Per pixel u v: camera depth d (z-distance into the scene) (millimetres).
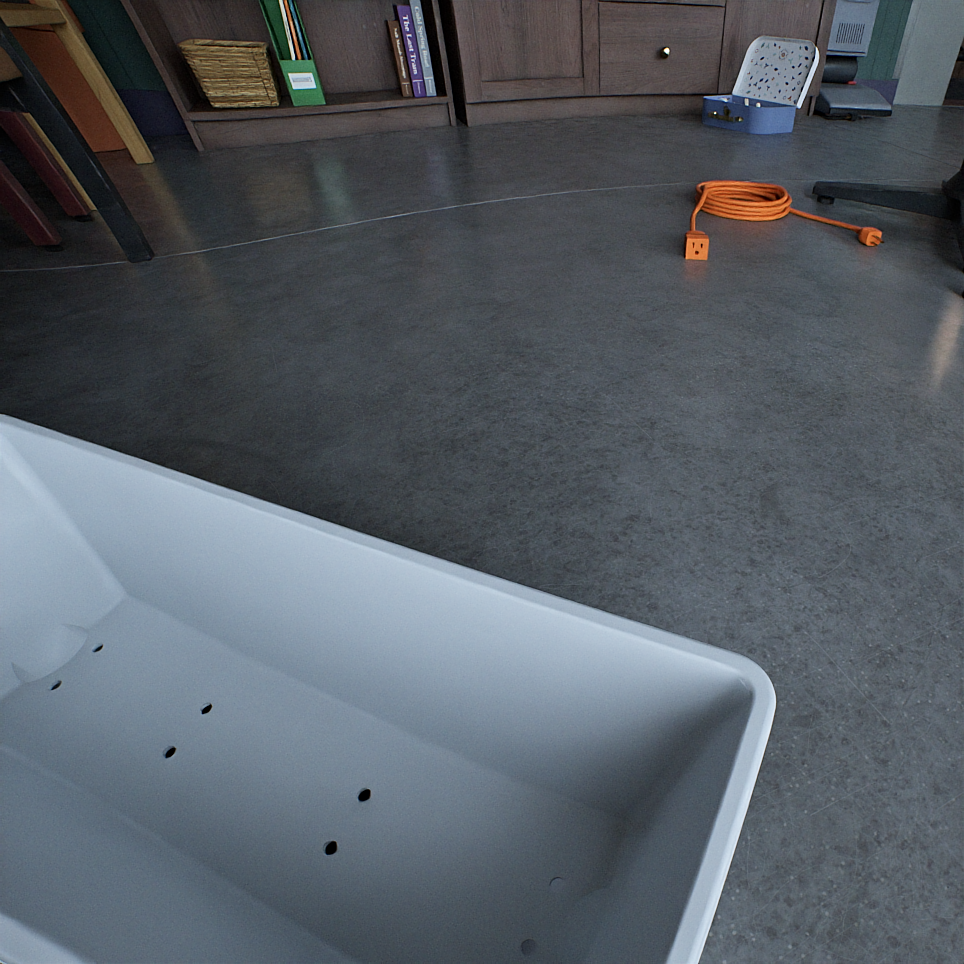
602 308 755
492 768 316
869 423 600
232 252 940
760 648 412
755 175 1317
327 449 546
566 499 504
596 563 458
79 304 790
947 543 487
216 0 1543
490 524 482
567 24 1619
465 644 257
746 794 181
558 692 254
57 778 293
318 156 1469
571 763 284
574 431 568
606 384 627
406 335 702
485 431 566
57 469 312
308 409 593
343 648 300
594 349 678
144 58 1576
